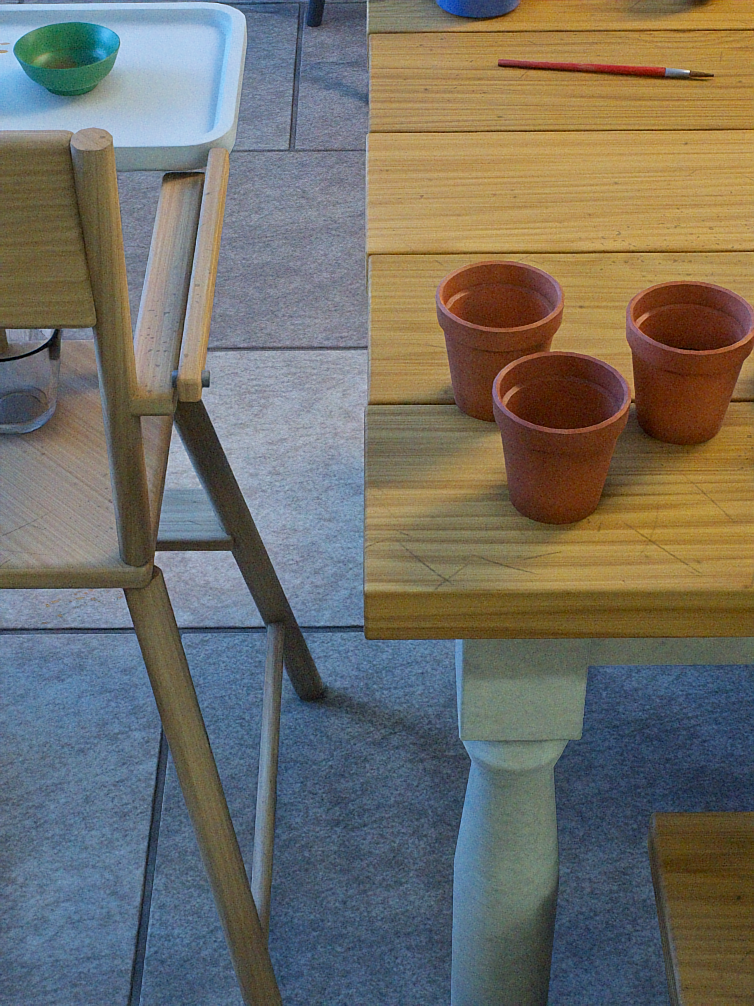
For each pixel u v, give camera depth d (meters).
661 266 1.285
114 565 1.341
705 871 1.247
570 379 1.075
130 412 1.233
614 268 1.284
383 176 1.386
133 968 1.729
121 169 1.447
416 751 1.937
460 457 1.120
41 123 1.491
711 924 1.213
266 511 2.244
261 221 2.773
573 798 1.885
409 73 1.518
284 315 2.576
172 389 1.234
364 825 1.860
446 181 1.379
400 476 1.106
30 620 2.099
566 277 1.275
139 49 1.594
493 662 1.132
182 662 1.395
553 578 1.034
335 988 1.708
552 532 1.065
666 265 1.286
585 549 1.053
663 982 1.709
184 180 1.449
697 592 1.028
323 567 2.164
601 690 2.003
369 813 1.872
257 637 2.074
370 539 1.062
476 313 1.158
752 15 1.596
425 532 1.066
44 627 2.090
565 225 1.328
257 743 1.948
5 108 1.512
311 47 3.228
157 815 1.877
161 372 1.247
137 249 2.715
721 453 1.120
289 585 2.140
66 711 1.987
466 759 1.928
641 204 1.350
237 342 2.525
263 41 3.249
